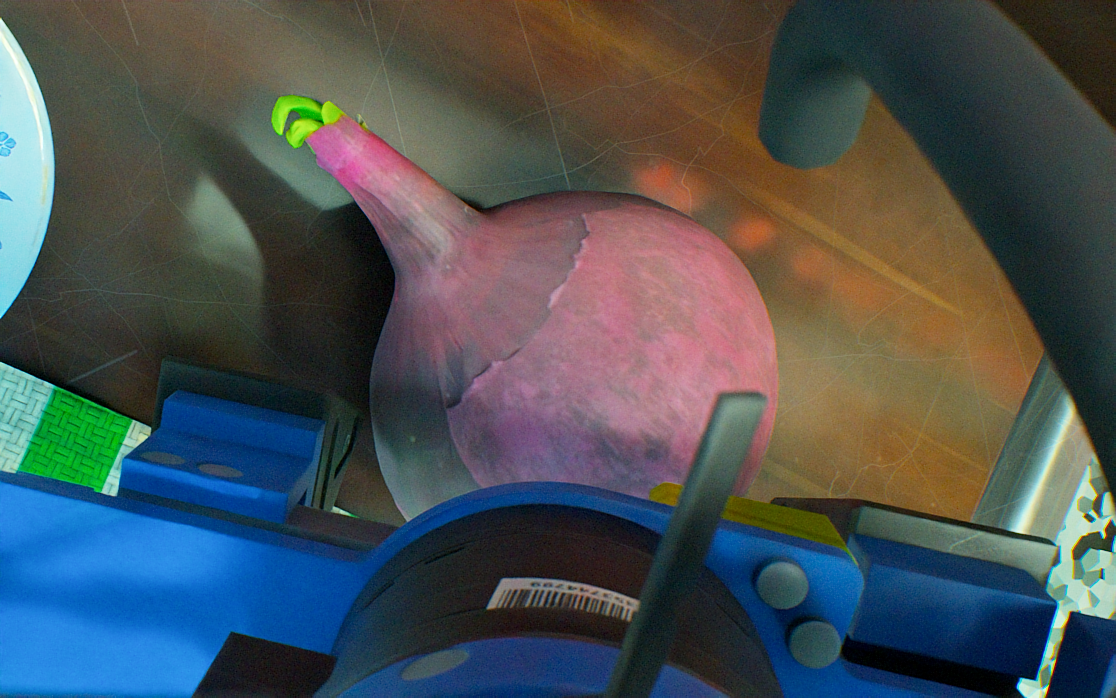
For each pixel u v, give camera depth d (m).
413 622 0.145
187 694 0.188
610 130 0.307
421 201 0.248
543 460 0.237
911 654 0.195
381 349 0.265
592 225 0.247
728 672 0.131
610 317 0.236
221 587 0.185
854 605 0.169
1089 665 0.174
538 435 0.237
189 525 0.184
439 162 0.296
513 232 0.251
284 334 0.290
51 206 0.274
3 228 0.249
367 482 0.298
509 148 0.300
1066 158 0.061
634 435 0.234
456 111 0.296
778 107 0.097
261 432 0.209
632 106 0.308
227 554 0.184
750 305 0.245
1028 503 0.345
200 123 0.280
